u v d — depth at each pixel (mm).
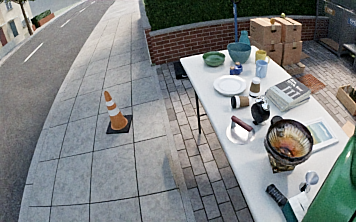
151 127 2098
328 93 2045
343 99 1821
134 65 3283
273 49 2248
